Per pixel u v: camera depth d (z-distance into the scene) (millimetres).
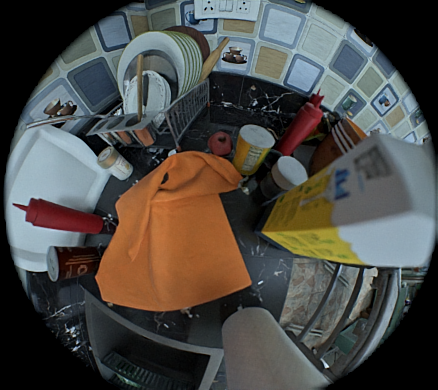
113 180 230
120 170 205
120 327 158
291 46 126
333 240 61
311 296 716
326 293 568
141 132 156
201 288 165
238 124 343
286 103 343
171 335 115
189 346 107
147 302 139
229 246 199
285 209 143
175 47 98
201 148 284
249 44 162
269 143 175
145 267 167
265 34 114
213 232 206
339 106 244
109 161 165
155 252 166
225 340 97
